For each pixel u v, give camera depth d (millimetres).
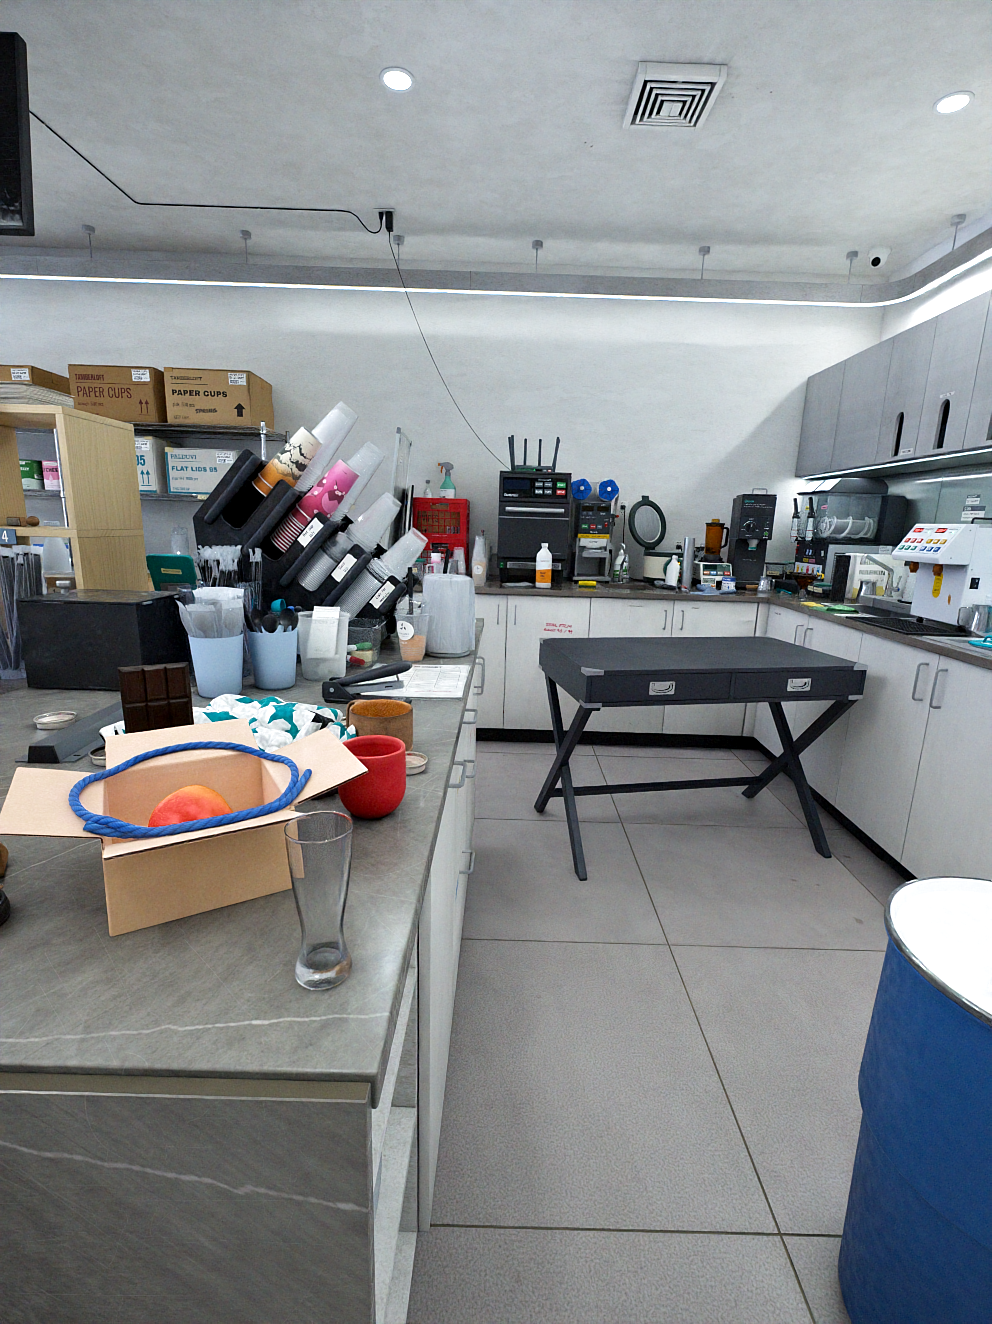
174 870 540
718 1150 1303
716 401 4086
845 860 2478
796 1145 1319
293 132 2649
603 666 2169
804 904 2176
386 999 466
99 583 1598
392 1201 837
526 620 3474
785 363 4034
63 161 2926
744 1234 1151
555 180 2953
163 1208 410
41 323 3992
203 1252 418
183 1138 397
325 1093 395
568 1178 1238
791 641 3174
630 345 4012
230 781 699
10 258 3604
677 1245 1128
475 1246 1116
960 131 2503
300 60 2229
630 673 2132
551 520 3594
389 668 1177
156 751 665
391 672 1178
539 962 1845
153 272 3618
